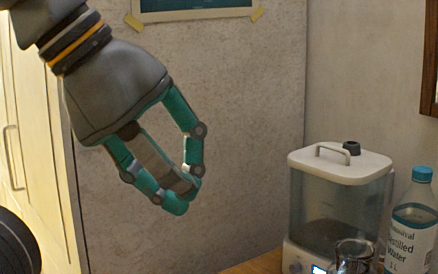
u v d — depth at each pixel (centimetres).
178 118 40.6
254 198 113.1
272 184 115.6
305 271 90.2
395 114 95.1
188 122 40.8
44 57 34.3
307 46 112.5
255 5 99.5
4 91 126.3
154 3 85.8
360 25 98.2
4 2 31.4
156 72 35.7
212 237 108.2
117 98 34.0
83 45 33.8
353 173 79.8
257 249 118.2
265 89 107.0
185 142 41.6
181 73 93.1
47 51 33.7
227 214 109.2
